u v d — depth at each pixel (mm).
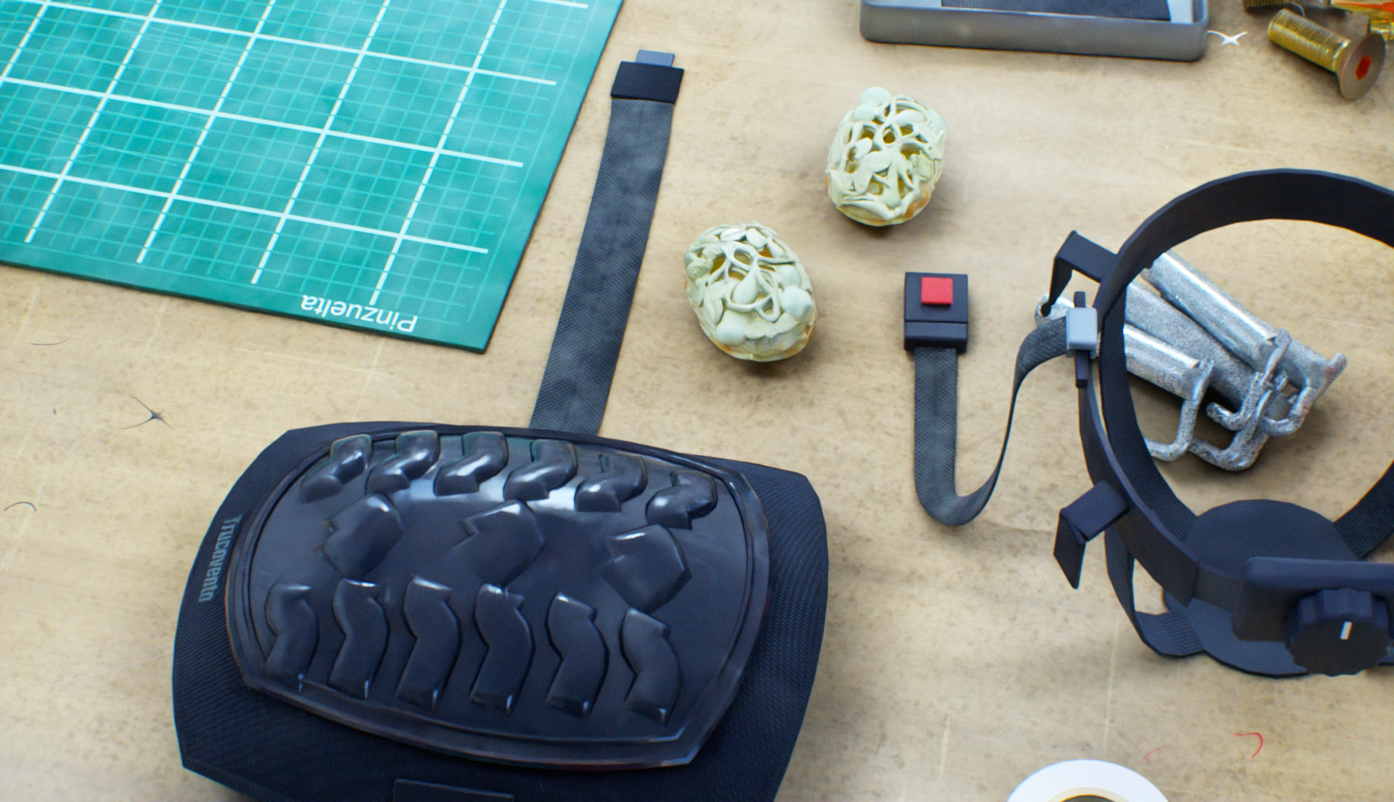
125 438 1068
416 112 1178
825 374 1087
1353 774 968
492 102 1182
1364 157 1164
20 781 968
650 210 1142
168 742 979
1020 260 1126
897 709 987
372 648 923
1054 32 1194
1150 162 1162
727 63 1201
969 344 1097
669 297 1114
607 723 915
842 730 982
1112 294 974
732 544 955
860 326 1103
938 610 1015
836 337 1100
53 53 1204
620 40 1210
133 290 1118
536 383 1085
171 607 1017
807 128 1175
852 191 1115
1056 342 937
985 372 1088
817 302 1112
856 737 980
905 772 970
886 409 1076
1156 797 939
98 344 1099
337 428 1025
